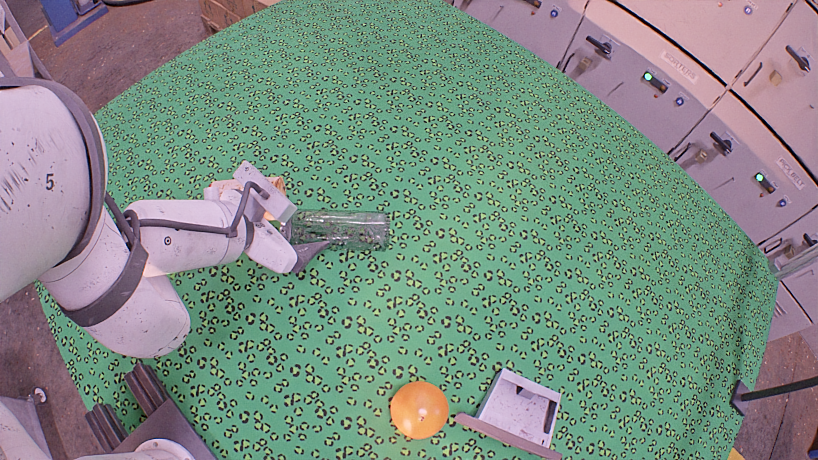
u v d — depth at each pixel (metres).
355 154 0.718
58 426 1.016
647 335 0.601
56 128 0.107
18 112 0.085
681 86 1.081
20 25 2.320
